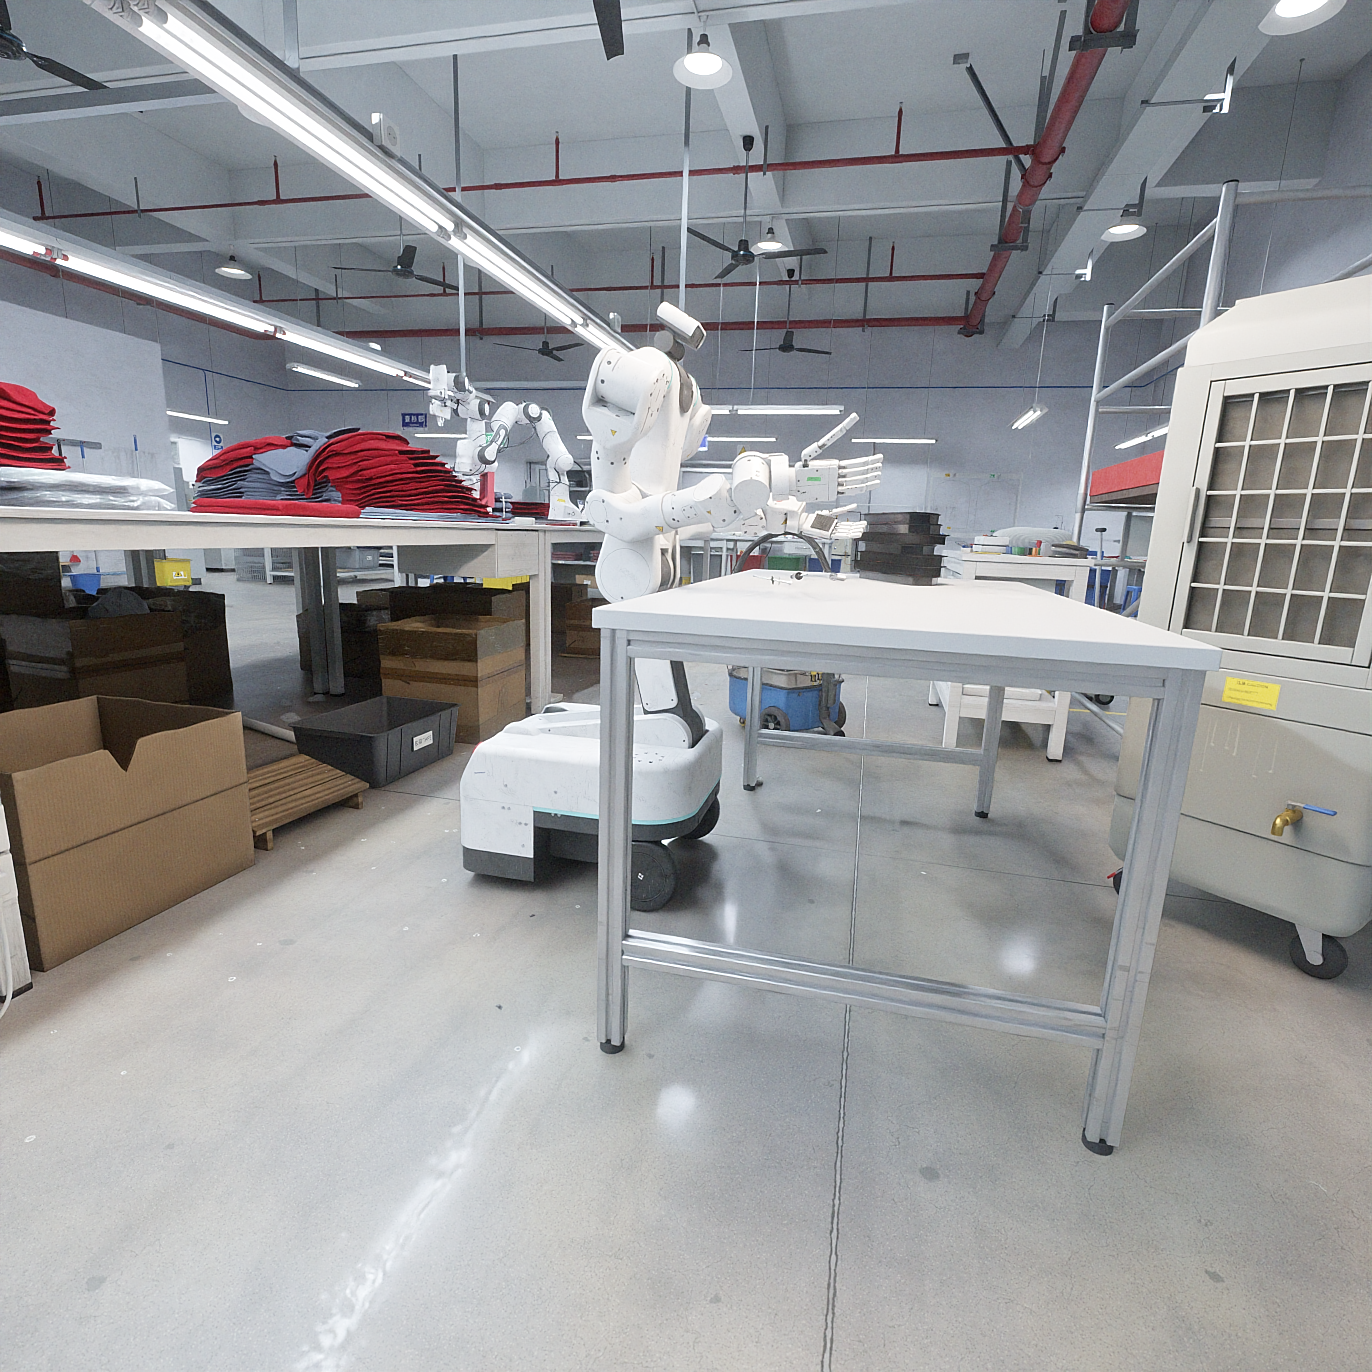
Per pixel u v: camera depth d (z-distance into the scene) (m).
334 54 5.274
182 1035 1.318
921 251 10.012
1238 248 7.995
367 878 1.917
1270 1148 1.160
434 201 2.555
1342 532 1.471
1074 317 9.968
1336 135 6.332
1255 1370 0.844
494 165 8.089
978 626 1.100
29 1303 0.866
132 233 9.260
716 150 7.556
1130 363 10.224
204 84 2.009
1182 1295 0.926
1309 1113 1.235
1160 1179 1.095
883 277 8.993
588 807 1.758
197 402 11.539
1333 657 1.498
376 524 2.266
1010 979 1.582
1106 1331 0.880
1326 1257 0.983
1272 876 1.621
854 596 1.562
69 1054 1.262
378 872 1.952
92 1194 1.006
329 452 3.702
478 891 1.872
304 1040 1.317
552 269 9.874
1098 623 1.207
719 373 11.496
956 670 1.052
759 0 4.586
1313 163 6.488
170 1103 1.166
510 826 1.818
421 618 3.382
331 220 8.635
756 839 2.253
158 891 1.706
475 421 4.644
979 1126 1.181
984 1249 0.976
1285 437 1.530
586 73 6.659
